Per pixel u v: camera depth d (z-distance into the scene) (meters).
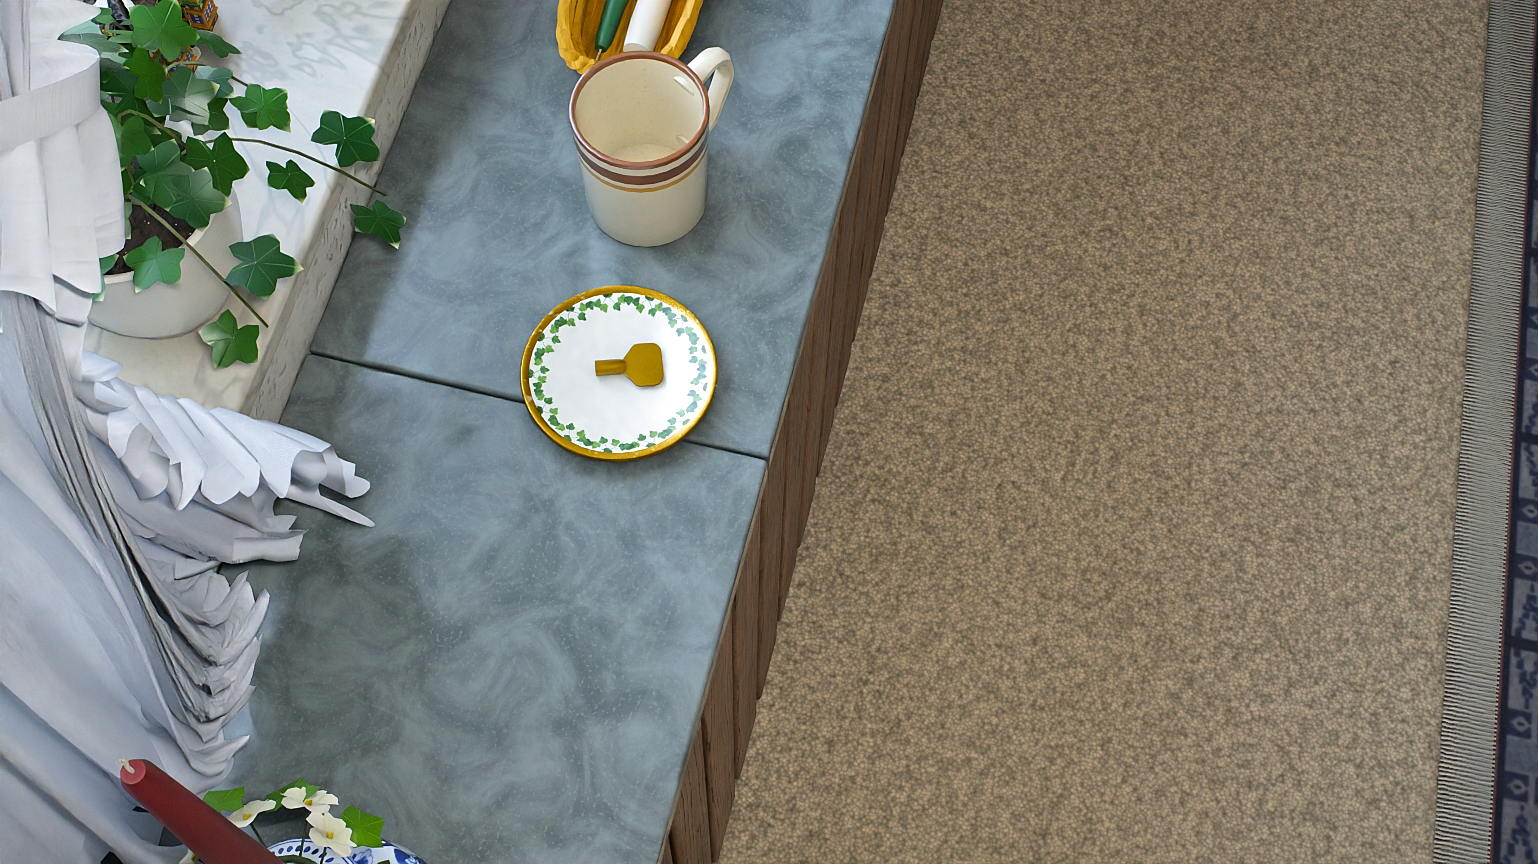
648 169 1.032
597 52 1.172
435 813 0.966
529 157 1.143
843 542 1.833
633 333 1.082
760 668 1.584
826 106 1.162
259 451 0.860
